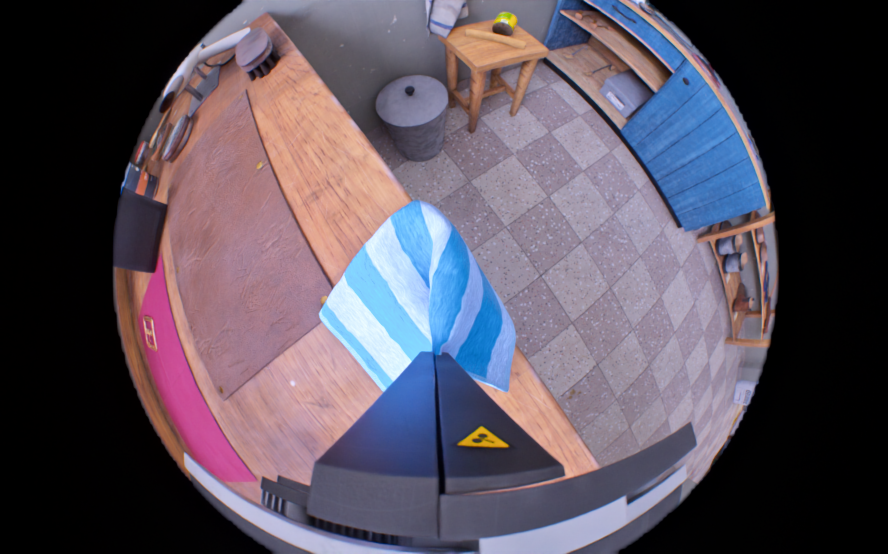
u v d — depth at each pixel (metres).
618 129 1.006
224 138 0.174
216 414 0.151
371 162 0.167
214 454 0.143
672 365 0.926
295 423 0.151
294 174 0.168
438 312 0.130
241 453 0.147
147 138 0.183
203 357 0.154
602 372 0.944
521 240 1.005
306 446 0.149
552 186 1.024
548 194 1.021
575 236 1.002
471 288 0.143
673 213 0.975
